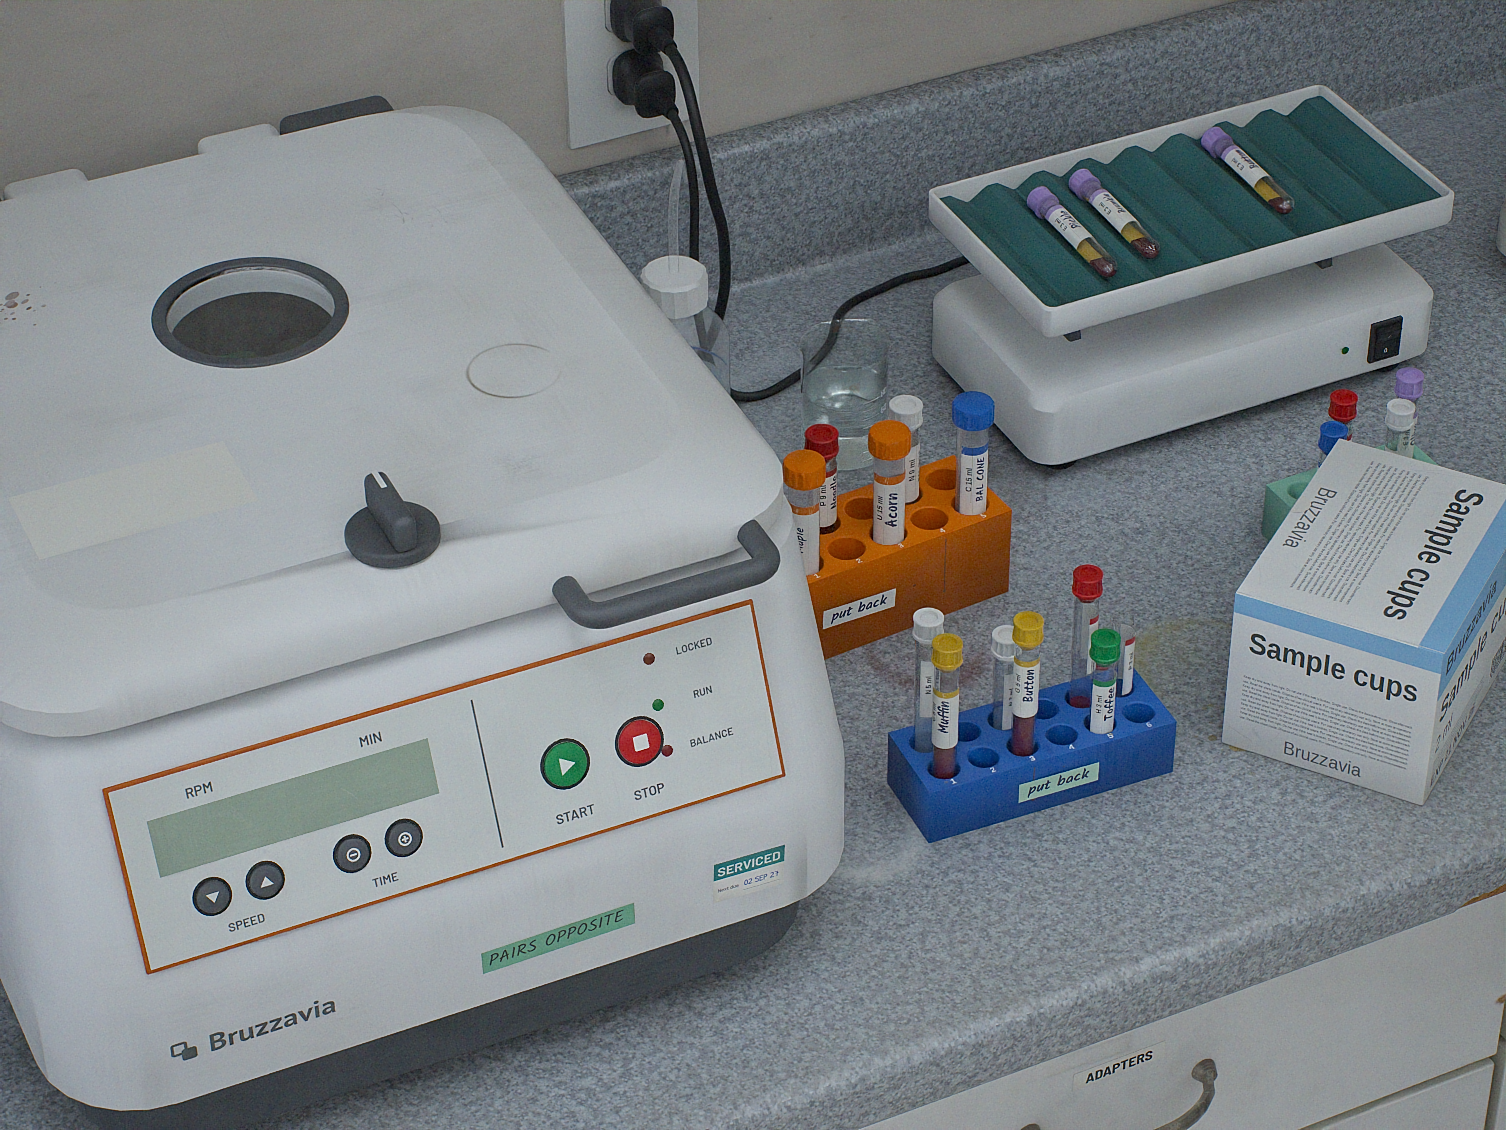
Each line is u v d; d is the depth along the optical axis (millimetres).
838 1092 1717
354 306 1744
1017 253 2075
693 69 2159
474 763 1613
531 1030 1712
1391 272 2147
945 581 1974
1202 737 1906
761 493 1646
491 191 1824
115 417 1673
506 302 1745
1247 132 2177
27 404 1682
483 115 1893
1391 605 1830
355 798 1595
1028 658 1958
